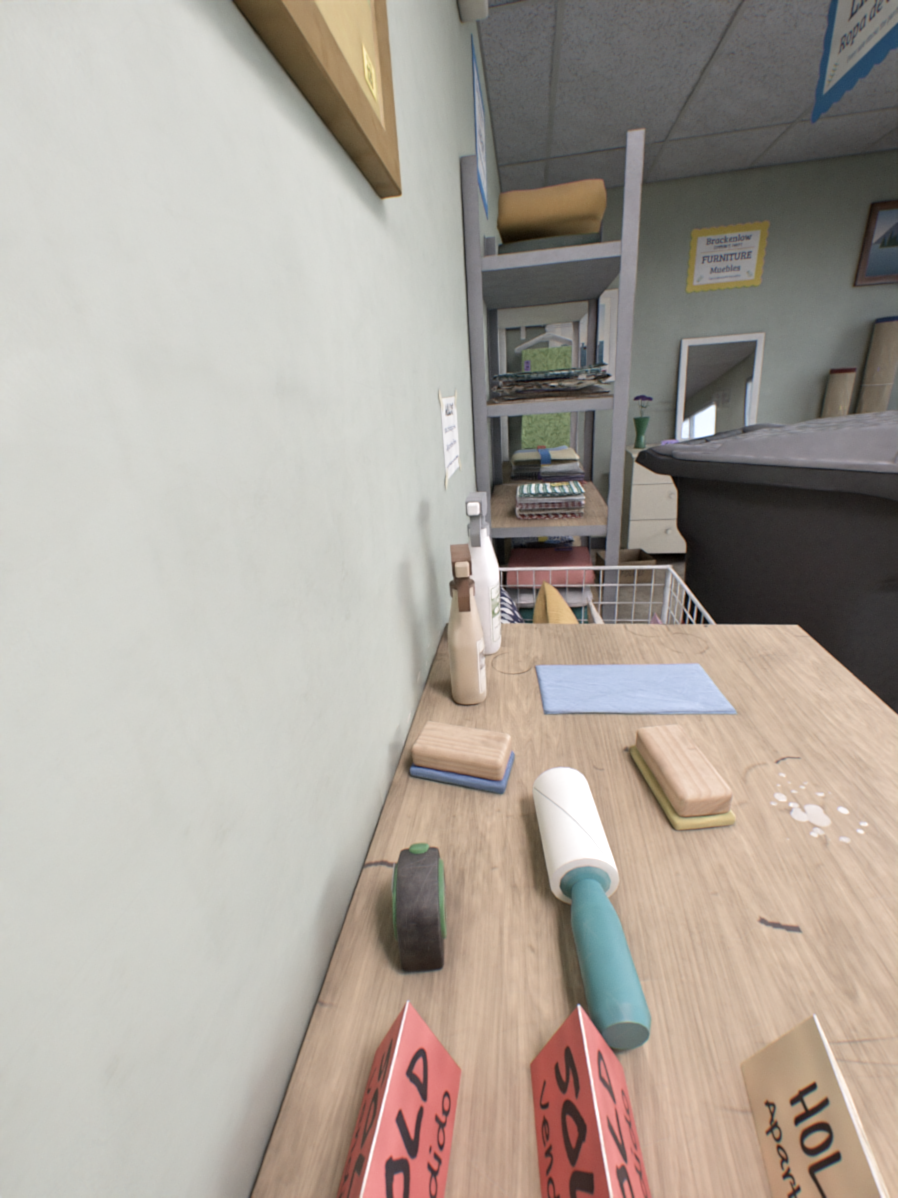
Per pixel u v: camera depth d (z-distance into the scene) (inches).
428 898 14.09
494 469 83.76
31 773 6.14
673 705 24.97
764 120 94.45
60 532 6.55
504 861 17.61
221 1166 9.78
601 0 61.43
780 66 77.66
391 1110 10.05
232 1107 10.15
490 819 19.36
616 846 17.86
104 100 7.30
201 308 9.43
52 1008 6.38
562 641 32.18
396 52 23.91
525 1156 10.86
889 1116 11.04
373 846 18.58
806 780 20.08
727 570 62.32
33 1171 6.12
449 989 13.98
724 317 128.60
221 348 10.03
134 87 7.86
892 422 48.51
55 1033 6.42
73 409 6.75
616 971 12.55
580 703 25.66
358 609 17.88
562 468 72.60
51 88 6.48
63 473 6.60
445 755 20.86
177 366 8.77
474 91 59.22
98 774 7.09
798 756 21.34
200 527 9.34
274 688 11.97
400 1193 9.52
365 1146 9.88
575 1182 9.52
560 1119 10.54
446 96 38.92
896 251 117.85
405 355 25.09
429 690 27.98
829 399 127.06
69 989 6.61
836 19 45.12
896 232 116.55
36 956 6.18
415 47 28.07
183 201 8.96
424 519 29.26
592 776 21.08
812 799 19.19
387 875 17.42
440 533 34.46
